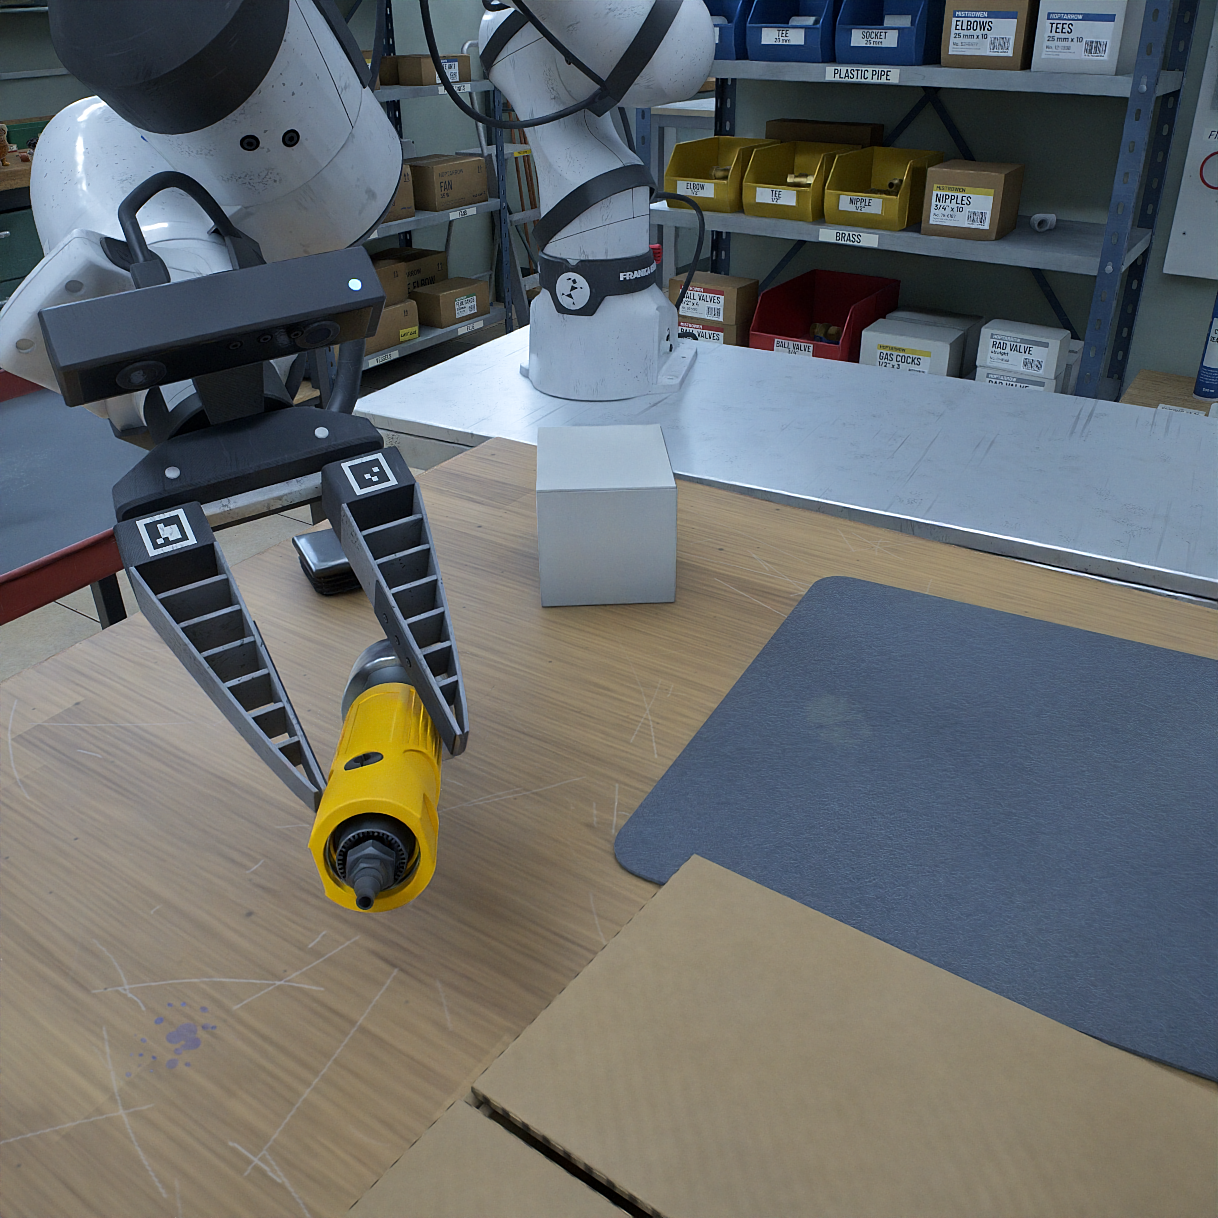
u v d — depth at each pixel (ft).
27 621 7.555
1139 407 3.562
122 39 1.288
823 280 8.052
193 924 1.457
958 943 1.404
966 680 1.953
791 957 0.923
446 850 1.588
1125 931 1.415
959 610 2.177
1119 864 1.528
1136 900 1.465
